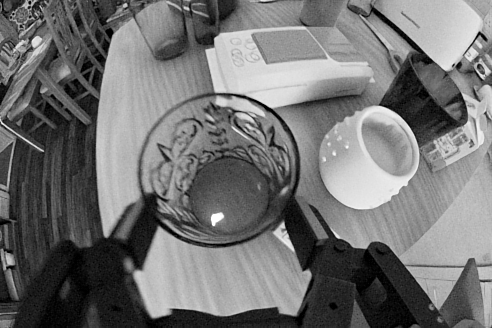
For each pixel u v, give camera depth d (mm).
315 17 257
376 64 261
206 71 237
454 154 149
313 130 206
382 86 241
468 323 66
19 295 514
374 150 170
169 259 155
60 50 731
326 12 242
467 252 350
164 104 216
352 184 132
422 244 598
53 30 585
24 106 818
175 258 155
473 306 85
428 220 168
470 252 336
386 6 303
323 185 184
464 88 280
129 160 189
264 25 283
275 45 180
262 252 160
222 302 142
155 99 219
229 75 174
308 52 177
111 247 55
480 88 256
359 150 118
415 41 288
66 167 1102
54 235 898
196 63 243
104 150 193
